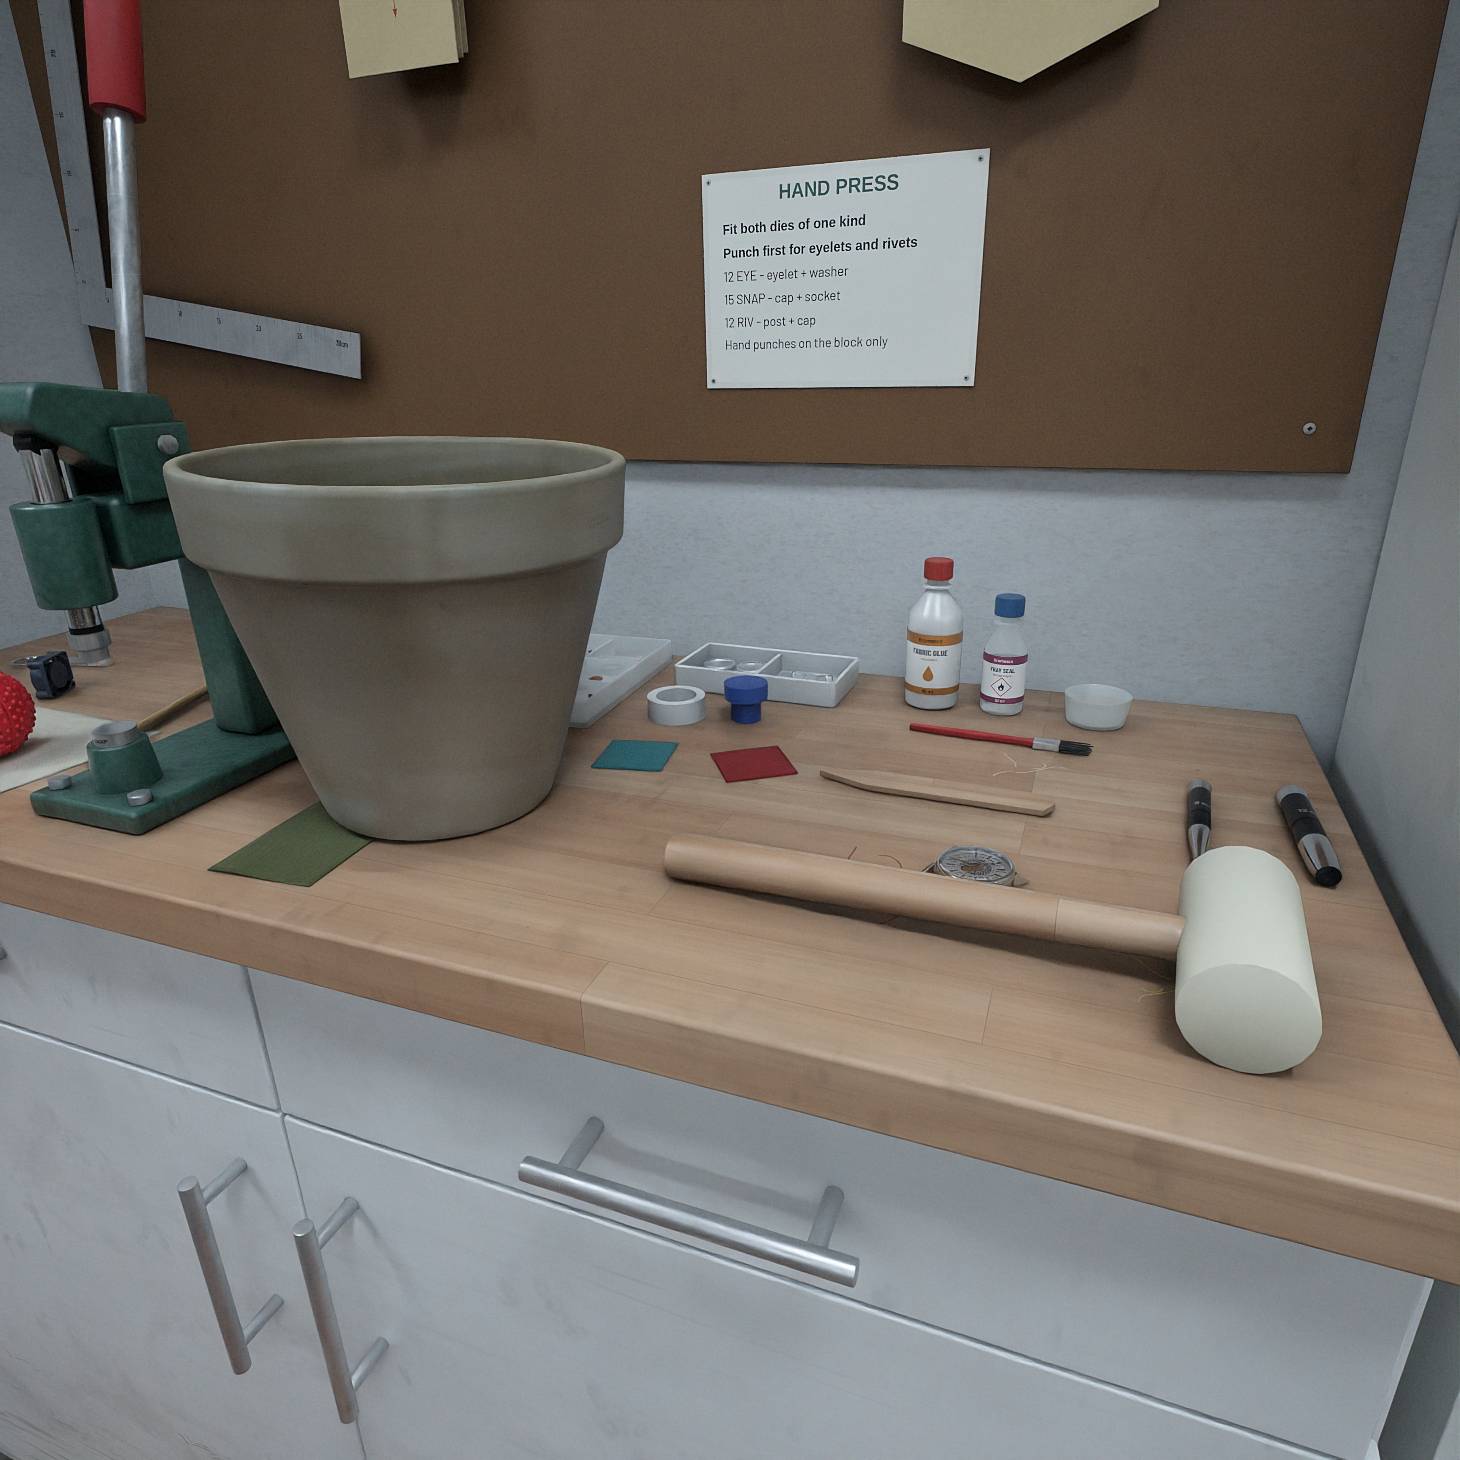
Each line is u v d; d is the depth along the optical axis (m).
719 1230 0.429
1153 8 0.589
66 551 0.548
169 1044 0.618
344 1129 0.580
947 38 0.633
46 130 0.955
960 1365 0.462
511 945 0.464
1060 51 0.613
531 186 0.797
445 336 0.875
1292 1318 0.385
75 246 0.971
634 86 0.741
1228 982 0.362
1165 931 0.411
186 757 0.654
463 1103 0.530
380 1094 0.555
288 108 0.852
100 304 0.985
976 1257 0.434
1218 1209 0.346
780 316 0.759
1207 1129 0.346
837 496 0.810
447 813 0.551
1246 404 0.668
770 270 0.750
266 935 0.493
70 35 0.887
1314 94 0.598
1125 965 0.439
